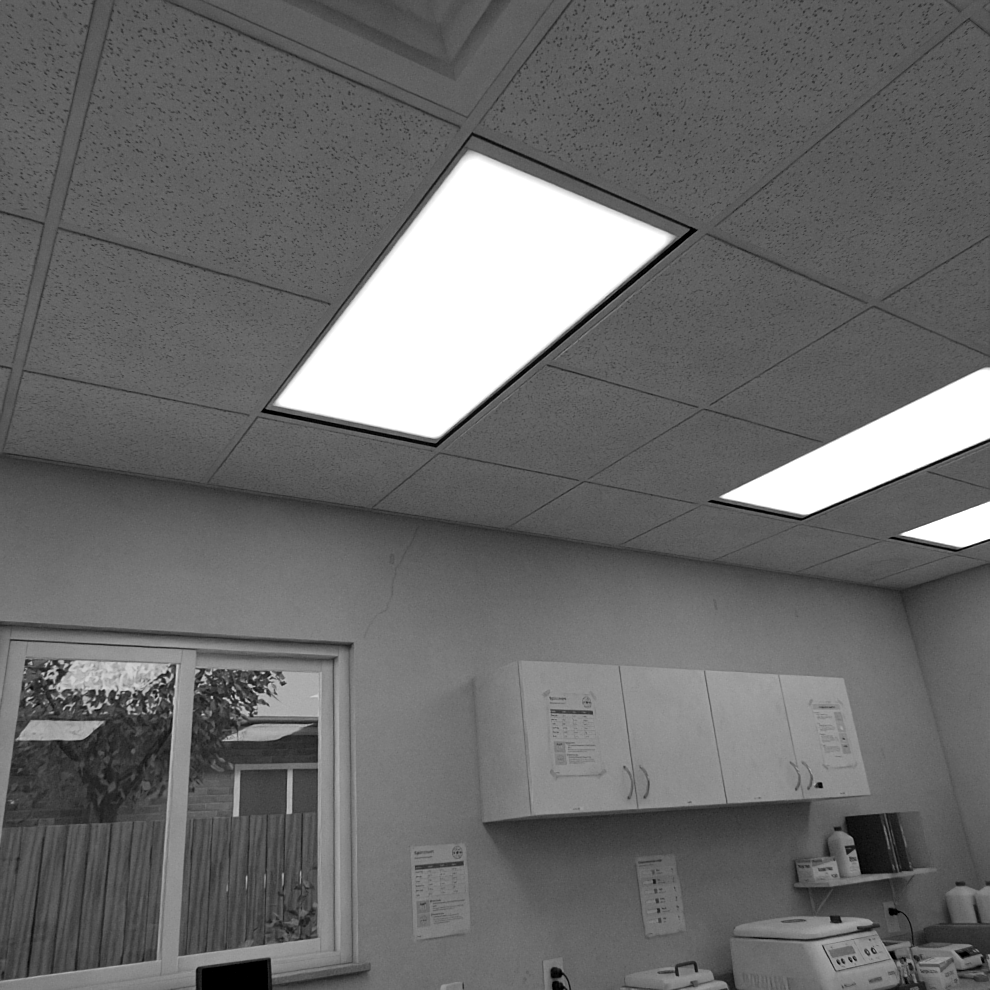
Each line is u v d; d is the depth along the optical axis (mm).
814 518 3723
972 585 4682
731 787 3294
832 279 2090
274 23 1347
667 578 4000
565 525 3552
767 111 1582
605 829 3298
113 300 1946
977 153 1726
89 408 2379
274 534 3002
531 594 3526
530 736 2884
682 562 4097
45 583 2543
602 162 1669
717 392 2579
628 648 3706
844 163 1724
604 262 1977
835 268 2048
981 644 4594
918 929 4047
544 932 3001
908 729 4581
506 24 1381
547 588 3584
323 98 1478
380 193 1699
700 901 3417
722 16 1390
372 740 2918
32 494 2616
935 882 4239
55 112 1461
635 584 3872
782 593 4424
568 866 3150
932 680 4789
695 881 3440
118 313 1992
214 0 1304
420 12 1344
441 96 1502
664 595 3947
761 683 3603
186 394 2350
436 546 3356
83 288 1899
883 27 1433
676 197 1777
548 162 1664
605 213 1823
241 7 1318
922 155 1720
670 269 2000
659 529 3689
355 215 1752
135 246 1793
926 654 4841
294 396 2430
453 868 2904
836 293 2144
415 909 2782
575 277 2021
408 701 3045
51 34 1327
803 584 4549
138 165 1585
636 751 3106
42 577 2545
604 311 2147
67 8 1290
